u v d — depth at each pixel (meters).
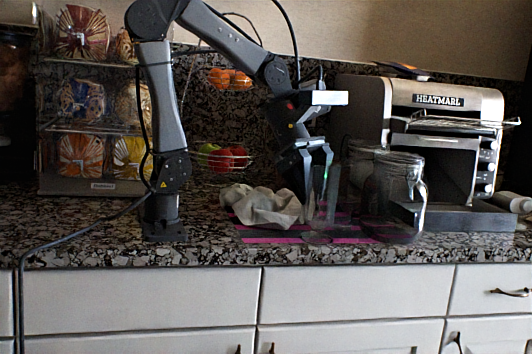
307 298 0.897
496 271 0.999
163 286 0.818
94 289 0.789
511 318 1.042
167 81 0.814
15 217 0.861
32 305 0.769
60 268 0.776
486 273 0.993
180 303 0.834
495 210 1.145
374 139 1.169
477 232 1.057
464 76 1.559
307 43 1.420
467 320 1.012
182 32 1.322
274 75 0.881
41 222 0.849
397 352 0.988
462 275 0.978
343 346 0.945
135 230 0.856
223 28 0.830
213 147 1.270
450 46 1.541
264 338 0.894
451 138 1.176
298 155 0.862
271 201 0.976
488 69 1.597
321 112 0.949
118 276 0.794
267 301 0.877
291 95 0.938
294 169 0.900
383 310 0.949
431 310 0.980
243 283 0.856
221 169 1.212
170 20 0.786
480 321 1.020
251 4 1.352
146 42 0.786
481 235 1.037
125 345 0.826
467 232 1.049
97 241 0.788
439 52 1.536
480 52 1.574
